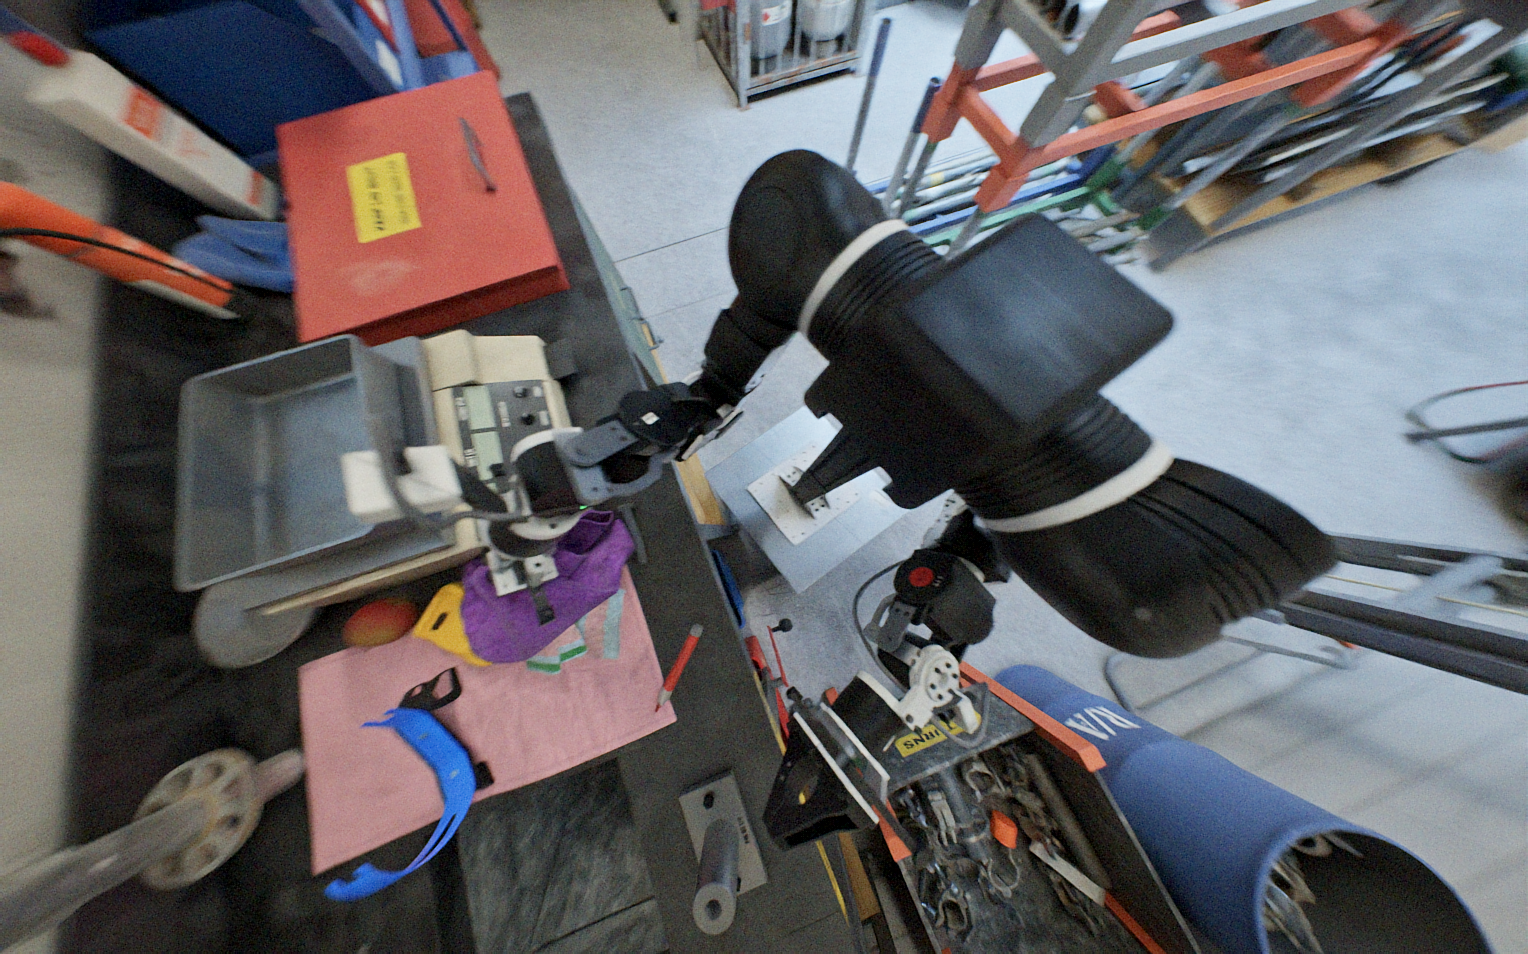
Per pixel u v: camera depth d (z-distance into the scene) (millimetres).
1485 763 829
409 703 387
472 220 539
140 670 383
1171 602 147
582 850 521
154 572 417
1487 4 847
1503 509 1304
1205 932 608
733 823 374
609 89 1971
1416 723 952
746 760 398
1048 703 990
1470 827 744
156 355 492
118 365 455
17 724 321
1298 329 1507
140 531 420
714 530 791
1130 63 687
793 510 881
